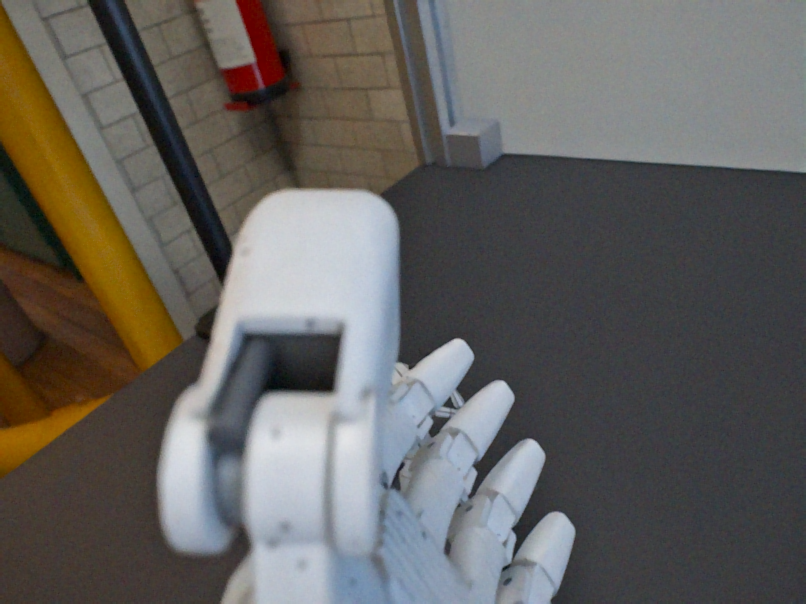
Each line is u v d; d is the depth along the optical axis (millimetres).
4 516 342
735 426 282
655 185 479
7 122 724
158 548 300
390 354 69
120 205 1387
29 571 306
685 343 333
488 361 356
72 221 801
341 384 52
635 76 478
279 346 60
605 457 284
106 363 1840
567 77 512
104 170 1342
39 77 740
